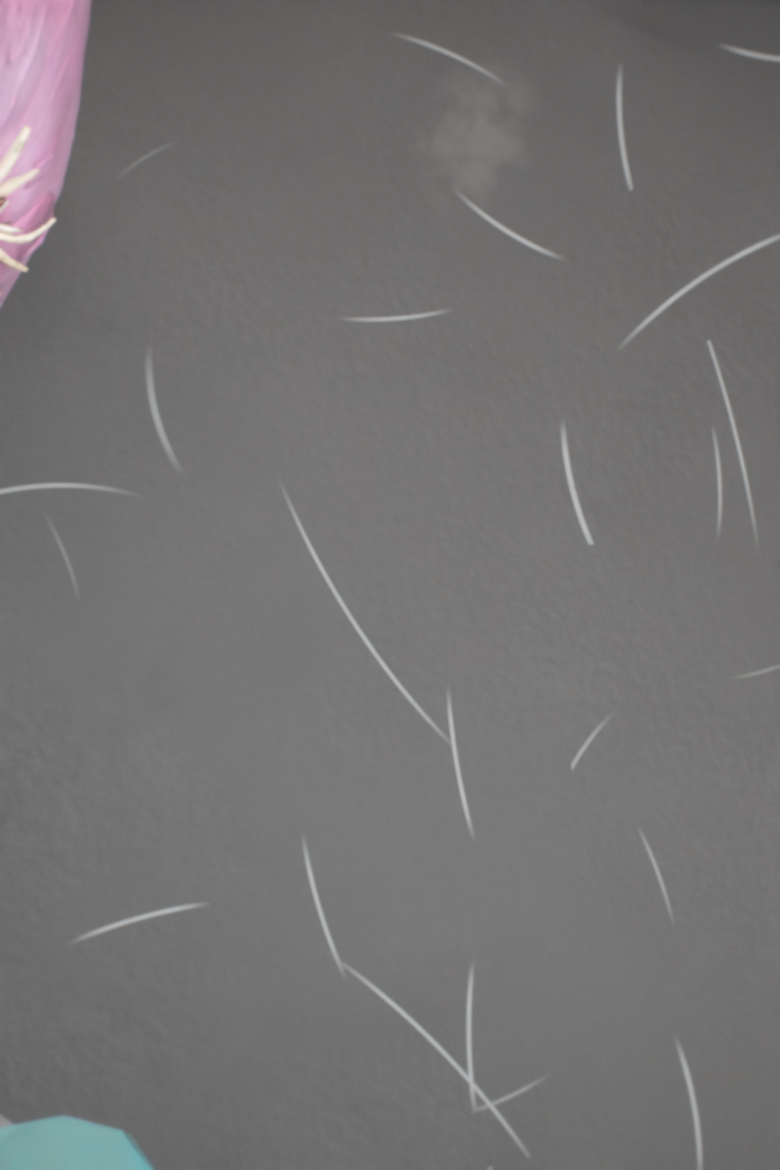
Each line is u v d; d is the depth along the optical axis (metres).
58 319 0.275
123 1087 0.269
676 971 0.297
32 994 0.266
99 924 0.269
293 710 0.281
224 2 0.286
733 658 0.304
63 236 0.276
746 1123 0.298
